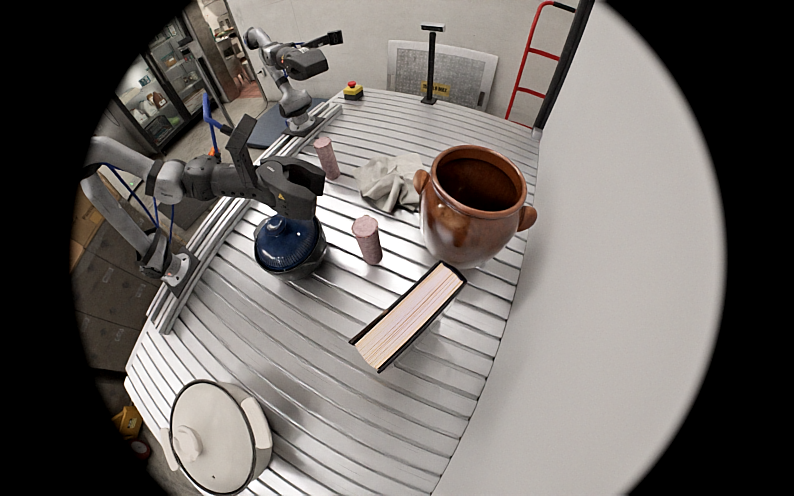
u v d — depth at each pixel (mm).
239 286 547
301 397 430
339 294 533
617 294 169
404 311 275
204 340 480
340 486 342
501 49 1204
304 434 393
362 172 693
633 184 178
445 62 1445
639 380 104
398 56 1529
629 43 174
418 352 482
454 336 482
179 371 438
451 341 489
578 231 297
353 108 893
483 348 467
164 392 406
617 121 224
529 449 184
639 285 141
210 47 1885
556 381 211
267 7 1302
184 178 300
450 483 298
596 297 203
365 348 258
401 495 333
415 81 1657
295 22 1438
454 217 387
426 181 432
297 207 380
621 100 212
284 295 534
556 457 141
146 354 449
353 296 542
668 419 65
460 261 474
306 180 409
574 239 304
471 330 486
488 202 557
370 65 1719
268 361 464
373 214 628
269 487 332
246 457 288
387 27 1346
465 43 1274
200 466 246
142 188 1976
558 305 287
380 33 1409
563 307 270
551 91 613
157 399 394
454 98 1649
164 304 507
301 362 464
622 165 205
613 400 119
